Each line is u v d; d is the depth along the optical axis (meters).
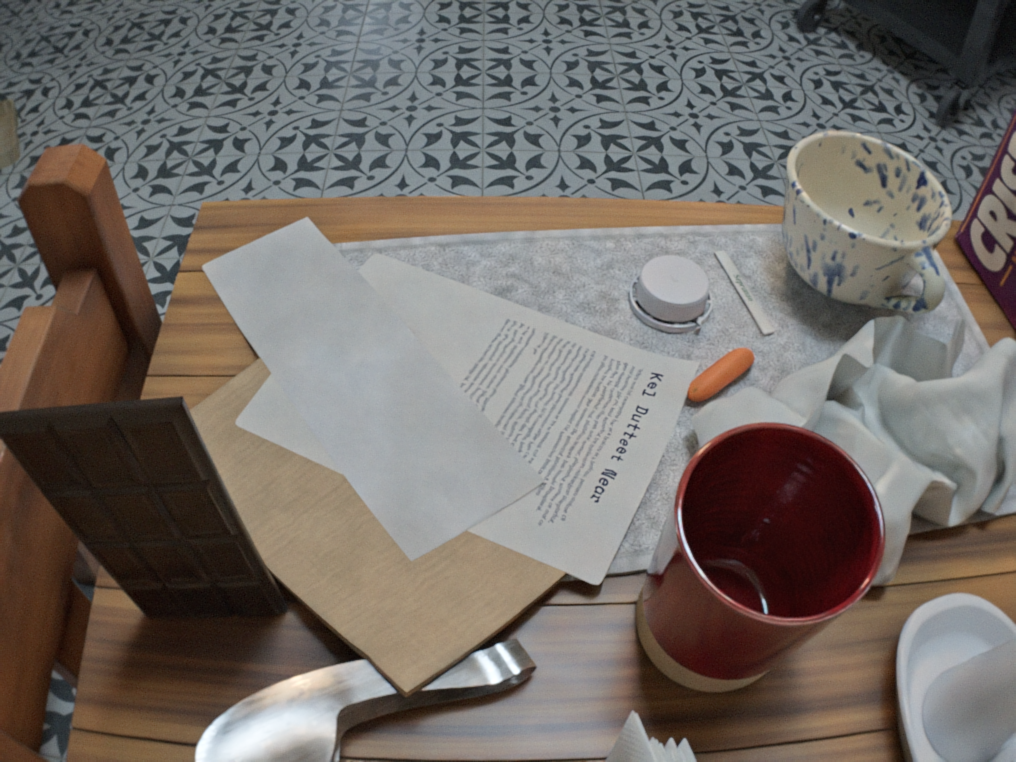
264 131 1.896
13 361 0.369
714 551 0.404
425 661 0.353
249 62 2.097
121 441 0.264
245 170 1.804
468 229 0.561
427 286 0.519
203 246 0.547
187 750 0.345
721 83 2.079
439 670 0.350
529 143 1.876
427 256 0.538
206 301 0.516
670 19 2.290
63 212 0.409
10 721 0.316
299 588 0.383
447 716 0.365
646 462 0.446
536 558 0.403
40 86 2.070
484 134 1.893
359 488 0.427
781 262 0.546
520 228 0.563
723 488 0.361
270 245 0.547
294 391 0.465
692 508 0.361
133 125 1.925
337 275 0.523
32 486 0.363
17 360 0.370
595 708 0.369
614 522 0.419
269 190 1.760
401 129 1.900
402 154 1.841
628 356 0.490
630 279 0.530
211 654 0.376
